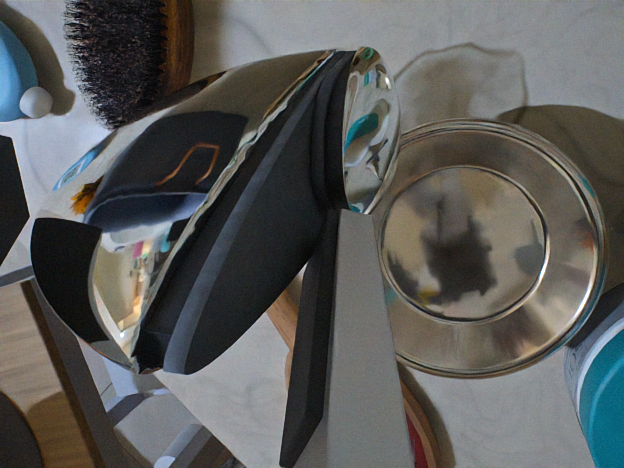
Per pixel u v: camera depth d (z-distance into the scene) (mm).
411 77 278
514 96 267
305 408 61
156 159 78
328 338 68
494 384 303
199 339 56
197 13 300
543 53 260
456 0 265
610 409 222
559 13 254
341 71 89
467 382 307
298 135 79
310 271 84
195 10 300
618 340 228
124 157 83
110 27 279
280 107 80
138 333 56
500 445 310
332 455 55
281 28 290
